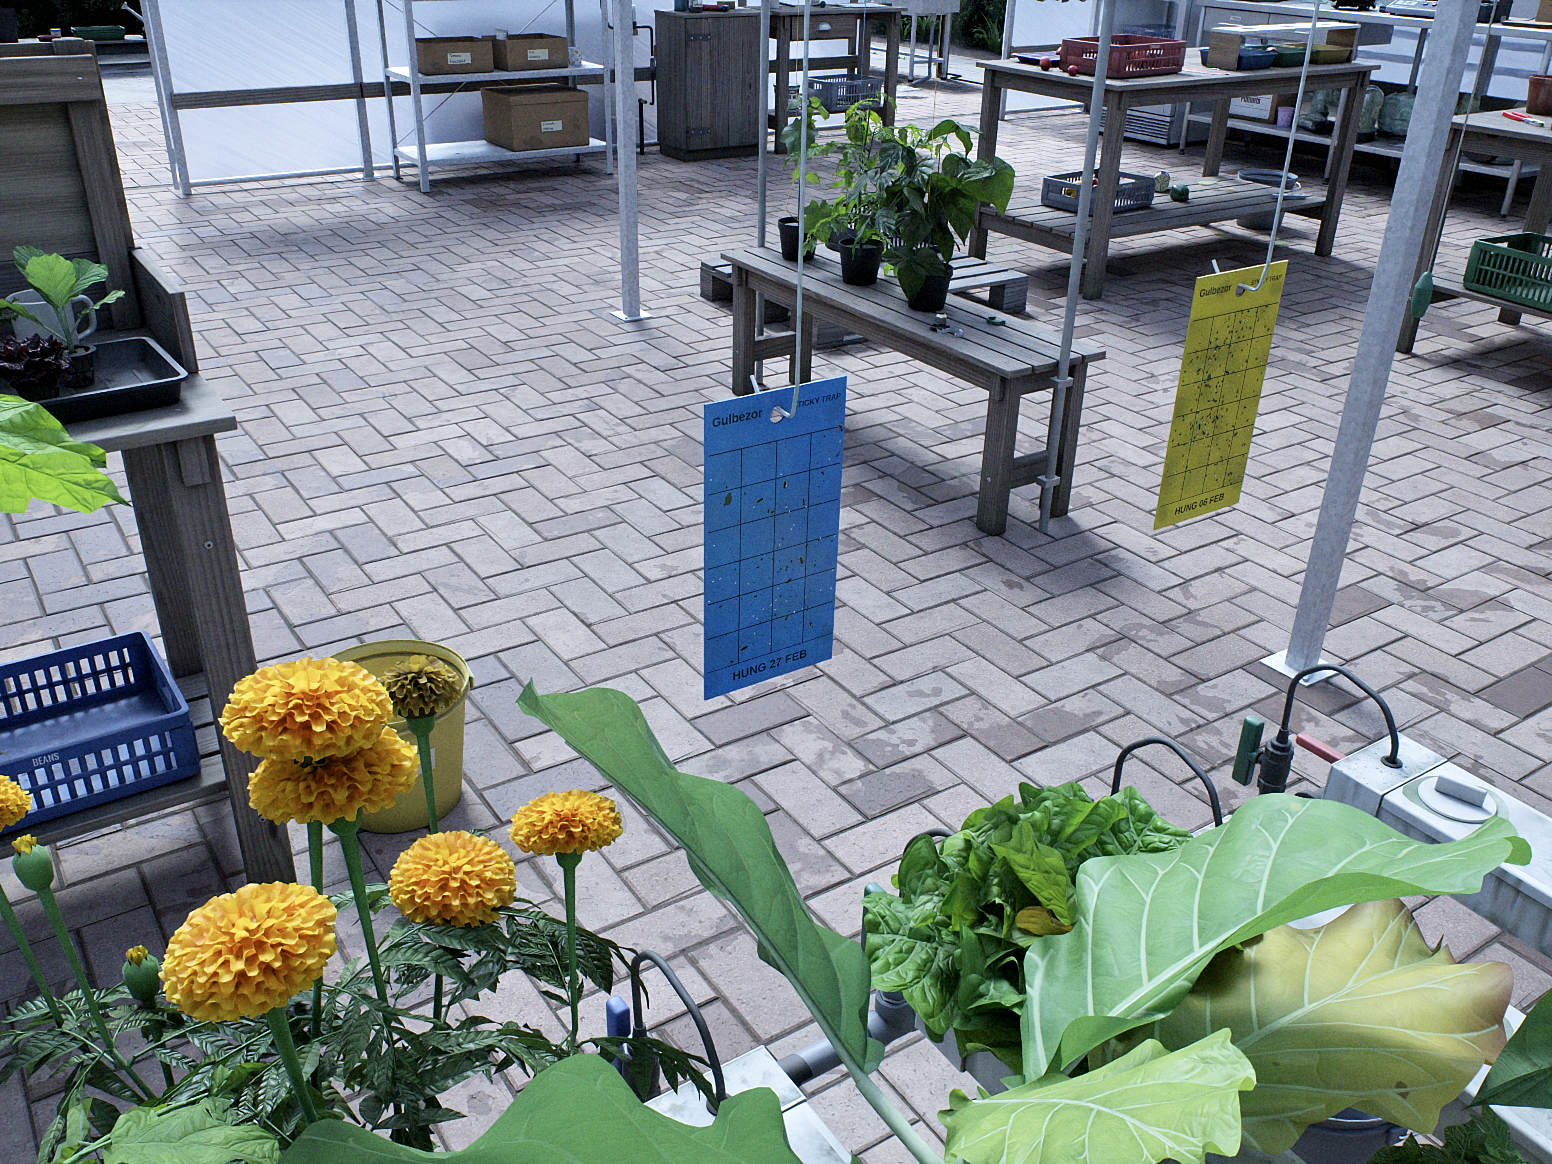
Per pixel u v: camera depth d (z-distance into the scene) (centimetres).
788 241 398.4
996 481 332.0
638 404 419.6
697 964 203.2
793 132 380.9
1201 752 255.8
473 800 237.7
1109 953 72.7
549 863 223.0
